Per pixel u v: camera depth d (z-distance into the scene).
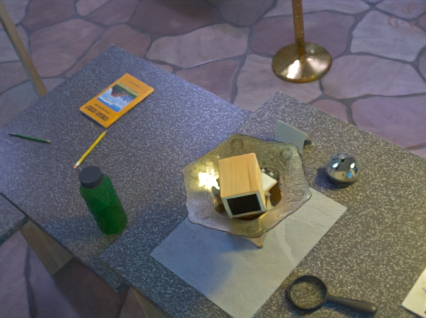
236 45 3.393
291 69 3.130
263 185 1.346
